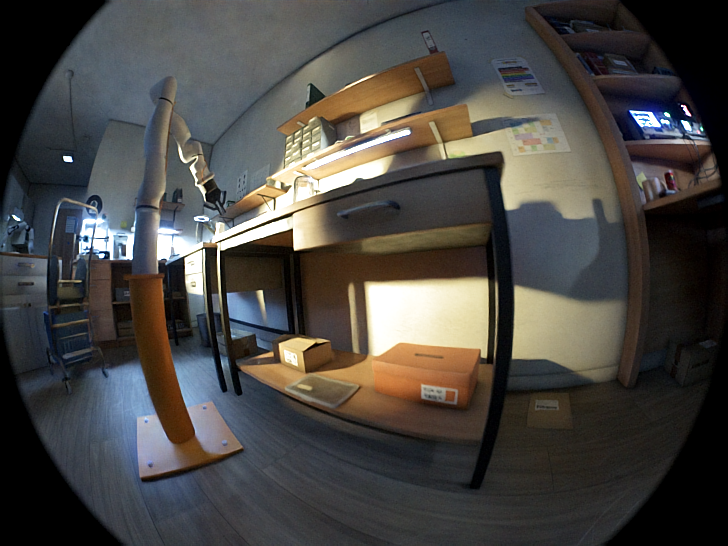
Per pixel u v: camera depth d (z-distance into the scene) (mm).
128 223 1449
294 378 767
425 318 947
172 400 434
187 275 1014
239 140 1899
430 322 935
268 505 286
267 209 1532
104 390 455
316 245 520
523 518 164
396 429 458
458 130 776
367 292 1098
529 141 681
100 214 1118
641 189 375
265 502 293
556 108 580
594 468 171
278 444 541
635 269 405
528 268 722
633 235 405
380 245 599
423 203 389
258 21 838
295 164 1053
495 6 578
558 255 652
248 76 1411
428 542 187
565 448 302
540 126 641
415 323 971
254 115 1777
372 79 834
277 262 1280
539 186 682
